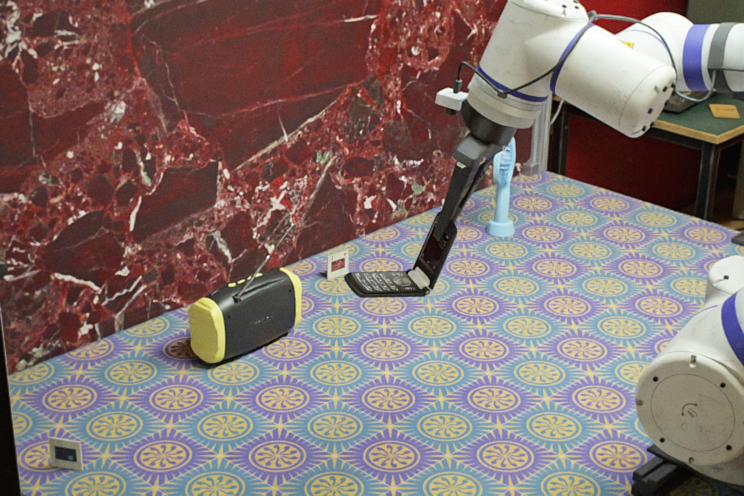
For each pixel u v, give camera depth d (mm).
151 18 2227
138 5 2200
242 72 2411
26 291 2207
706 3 3459
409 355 2316
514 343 2363
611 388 2221
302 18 2479
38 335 2252
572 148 3461
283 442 2053
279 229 2603
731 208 3965
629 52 1642
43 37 2086
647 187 3804
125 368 2259
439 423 2111
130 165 2287
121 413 2125
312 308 2478
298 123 2554
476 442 2061
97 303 2325
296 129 2555
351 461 2007
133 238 2341
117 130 2245
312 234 2677
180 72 2307
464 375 2254
